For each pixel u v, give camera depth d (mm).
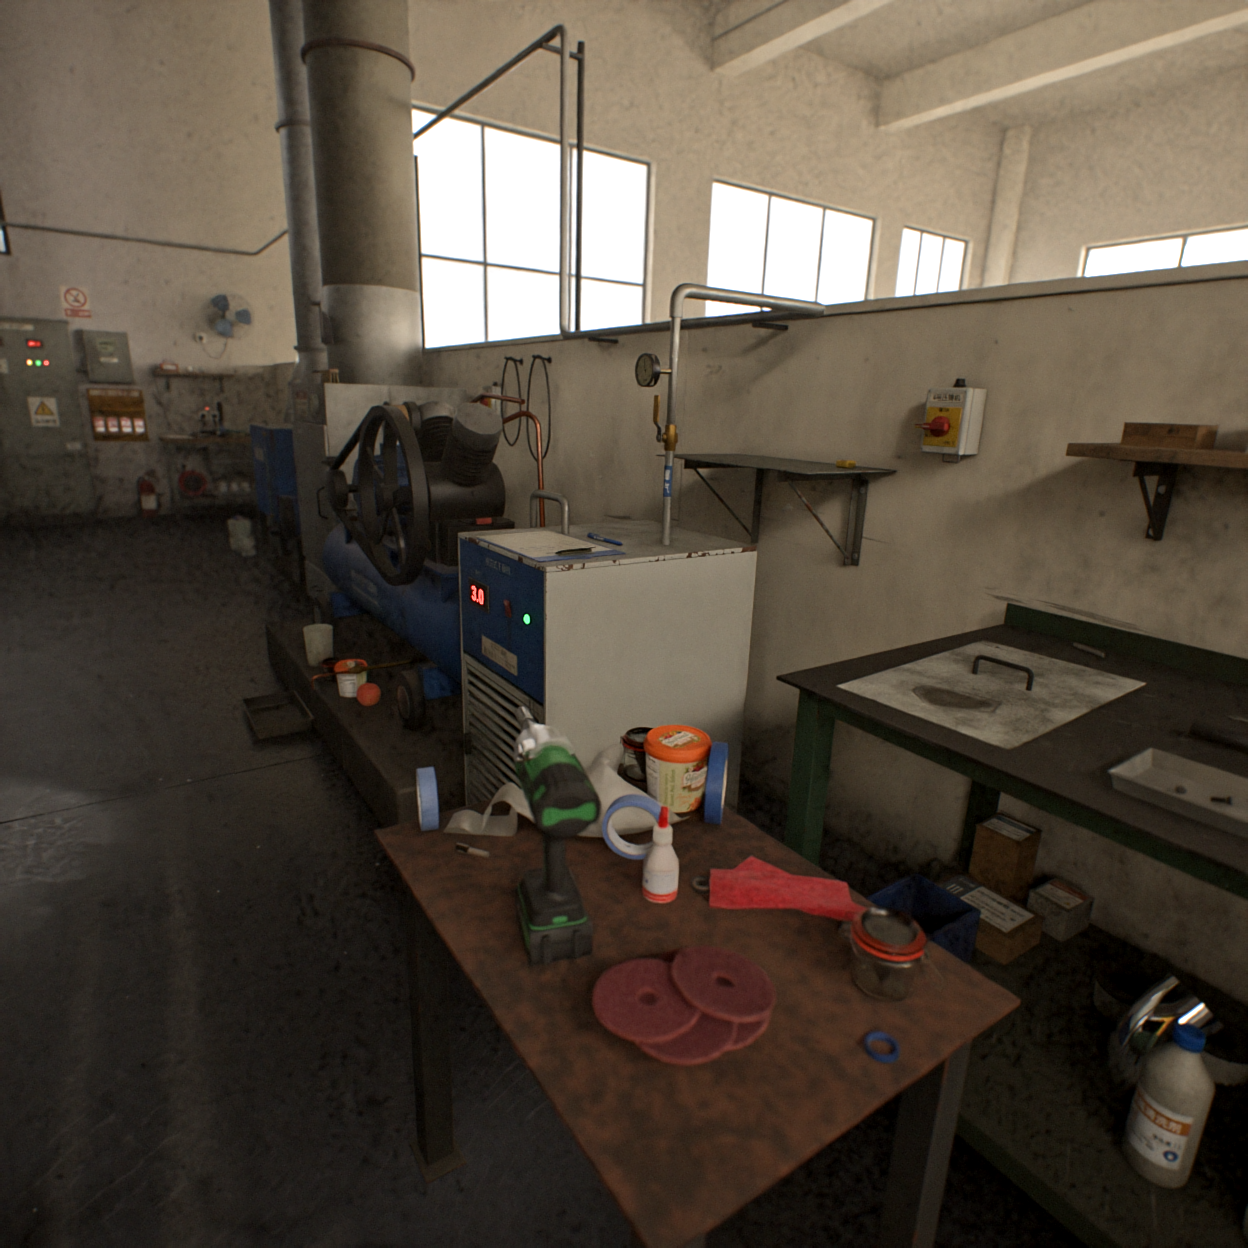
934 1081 909
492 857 1130
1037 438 1726
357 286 3770
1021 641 1664
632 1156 689
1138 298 1529
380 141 3637
